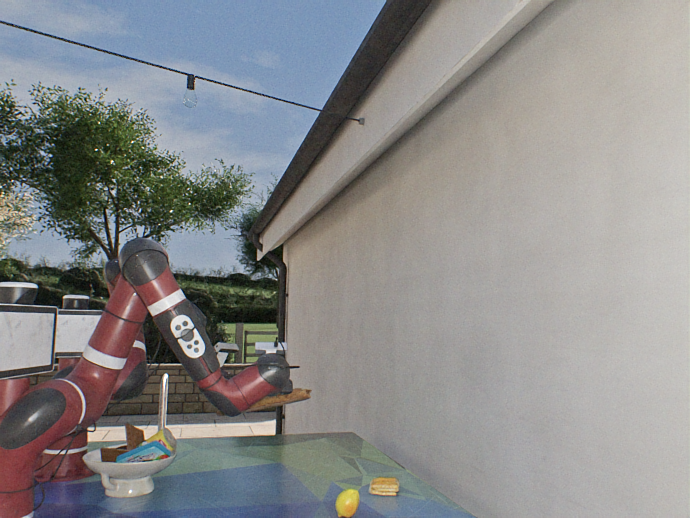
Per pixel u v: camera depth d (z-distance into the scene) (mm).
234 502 1658
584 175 1354
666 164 1115
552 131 1486
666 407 1088
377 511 1600
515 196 1647
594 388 1286
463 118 2003
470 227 1913
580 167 1369
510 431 1617
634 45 1214
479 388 1803
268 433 7313
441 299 2114
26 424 1213
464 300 1932
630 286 1193
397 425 2506
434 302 2176
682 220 1072
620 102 1247
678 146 1089
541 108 1540
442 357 2083
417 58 1710
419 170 2389
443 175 2148
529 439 1524
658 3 1154
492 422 1716
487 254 1792
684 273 1062
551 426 1434
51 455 1870
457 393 1951
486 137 1833
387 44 1778
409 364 2399
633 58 1215
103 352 1435
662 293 1110
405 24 1658
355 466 2097
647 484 1125
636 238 1183
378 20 1716
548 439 1443
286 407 5483
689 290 1050
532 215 1558
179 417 8399
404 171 2566
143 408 8594
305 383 4608
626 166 1220
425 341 2243
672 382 1078
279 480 1895
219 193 17848
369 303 2996
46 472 1863
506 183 1700
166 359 12438
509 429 1622
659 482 1097
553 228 1463
